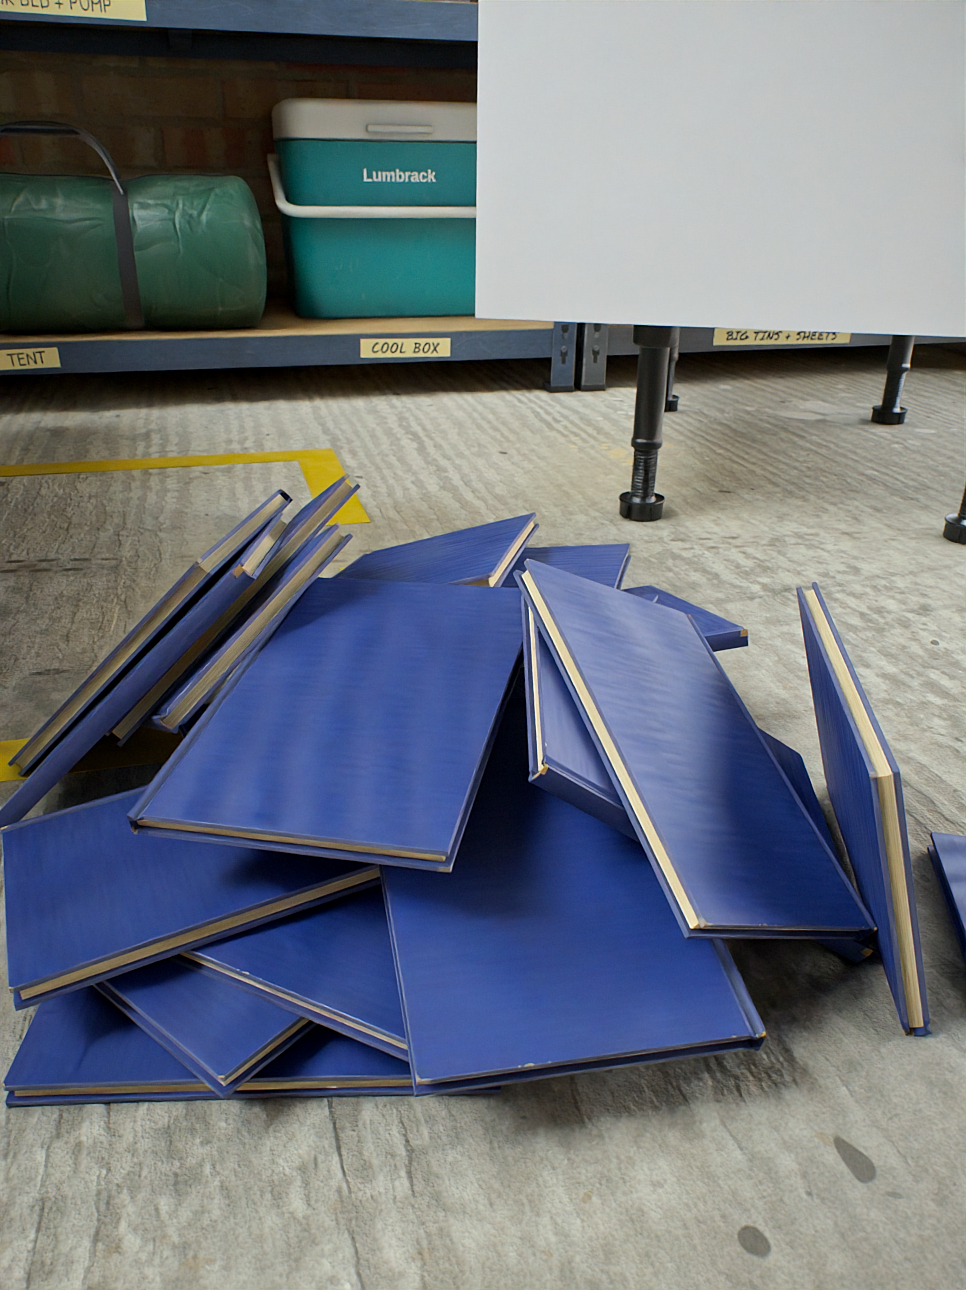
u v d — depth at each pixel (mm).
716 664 542
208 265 1427
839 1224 351
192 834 397
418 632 493
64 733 616
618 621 497
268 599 495
